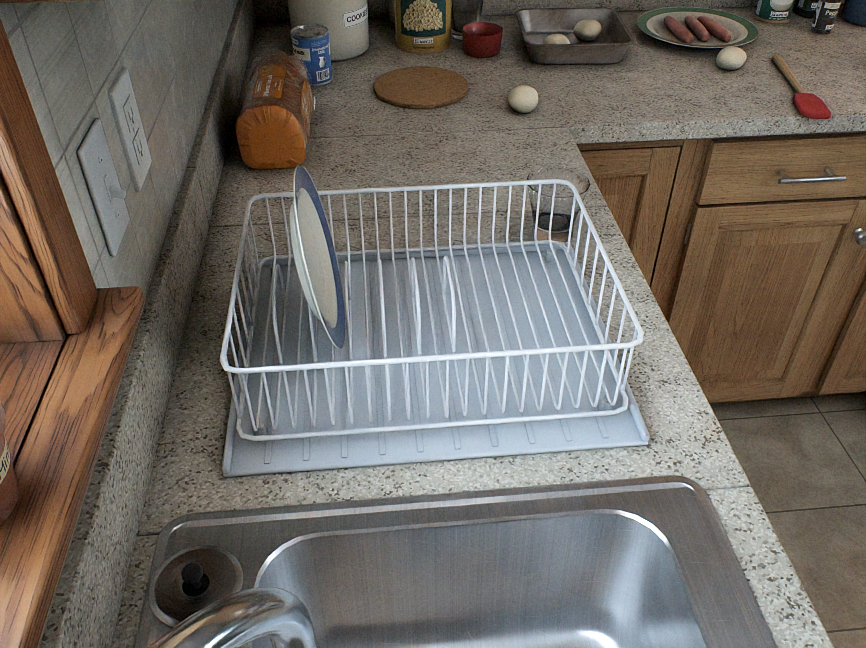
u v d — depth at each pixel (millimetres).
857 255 1723
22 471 540
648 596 778
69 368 621
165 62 1010
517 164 1307
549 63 1640
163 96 989
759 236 1669
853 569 1744
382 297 863
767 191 1589
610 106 1485
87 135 702
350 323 939
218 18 1412
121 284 779
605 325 982
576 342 948
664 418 859
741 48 1718
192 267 1033
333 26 1604
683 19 1842
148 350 813
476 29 1711
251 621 354
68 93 671
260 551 725
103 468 677
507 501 769
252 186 1250
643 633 796
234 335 967
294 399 873
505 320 980
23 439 564
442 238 1134
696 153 1539
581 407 863
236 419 843
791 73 1577
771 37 1771
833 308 1820
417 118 1444
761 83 1569
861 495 1902
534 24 1783
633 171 1551
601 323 960
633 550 778
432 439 827
